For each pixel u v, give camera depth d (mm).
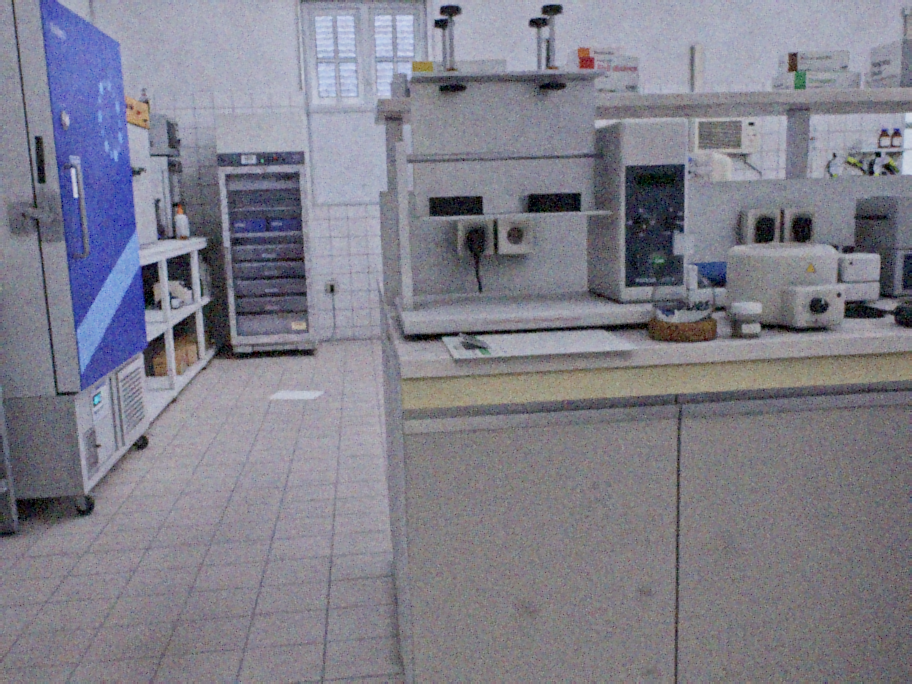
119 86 3861
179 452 4082
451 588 1405
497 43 7008
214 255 7025
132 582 2671
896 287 1802
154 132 6232
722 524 1441
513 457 1380
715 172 4856
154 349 6629
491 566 1407
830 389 1440
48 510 3342
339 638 2286
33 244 3044
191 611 2466
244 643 2276
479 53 7006
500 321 1473
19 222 3006
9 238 3031
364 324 7258
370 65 7407
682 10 7132
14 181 3002
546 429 1379
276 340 6460
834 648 1505
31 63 2946
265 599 2527
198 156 6884
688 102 1878
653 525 1427
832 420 1432
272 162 6245
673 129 1512
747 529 1448
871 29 7338
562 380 1348
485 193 1608
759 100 1895
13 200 3012
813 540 1465
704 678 1486
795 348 1371
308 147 6831
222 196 6244
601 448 1394
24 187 3009
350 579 2645
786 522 1454
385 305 1989
